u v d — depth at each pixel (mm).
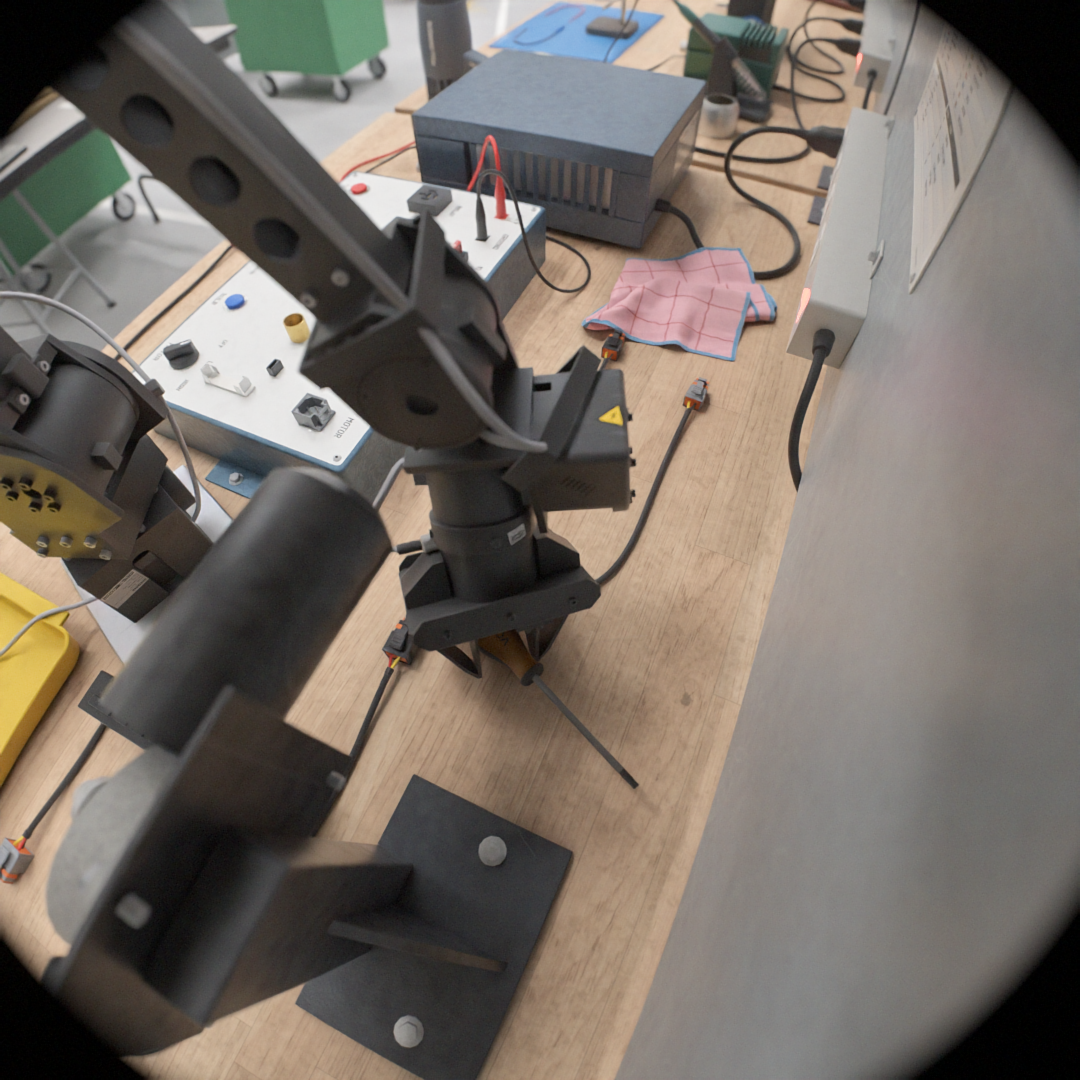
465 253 531
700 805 356
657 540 453
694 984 210
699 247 623
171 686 175
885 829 130
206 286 635
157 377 474
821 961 130
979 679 116
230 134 138
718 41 764
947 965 86
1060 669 91
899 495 207
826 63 971
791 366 546
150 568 404
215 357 483
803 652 256
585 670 402
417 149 637
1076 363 114
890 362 280
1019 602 111
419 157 645
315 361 219
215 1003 149
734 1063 144
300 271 202
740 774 279
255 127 170
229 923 161
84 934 125
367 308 204
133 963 148
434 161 640
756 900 190
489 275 527
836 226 432
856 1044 98
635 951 316
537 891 329
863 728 165
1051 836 77
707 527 458
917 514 184
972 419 164
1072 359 116
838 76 937
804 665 248
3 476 277
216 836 173
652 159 541
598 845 346
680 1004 214
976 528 141
